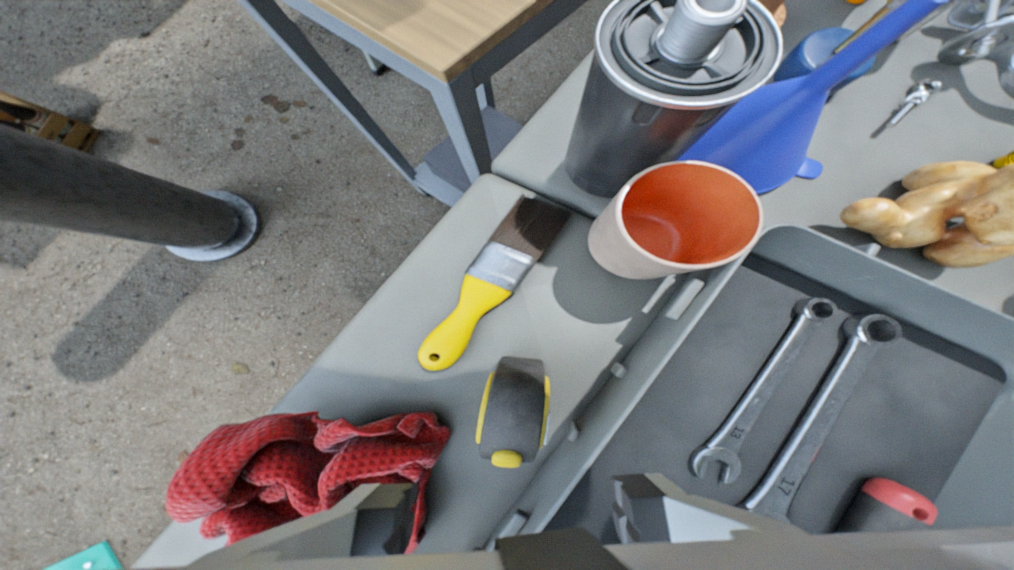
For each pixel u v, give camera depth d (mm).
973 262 212
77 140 990
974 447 195
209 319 958
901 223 211
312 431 198
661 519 68
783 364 192
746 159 214
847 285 201
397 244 996
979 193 193
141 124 1035
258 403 929
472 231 237
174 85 1054
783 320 202
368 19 248
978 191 194
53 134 941
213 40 1078
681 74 125
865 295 202
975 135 253
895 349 201
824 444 193
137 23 1081
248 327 957
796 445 186
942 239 220
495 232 225
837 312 203
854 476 190
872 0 268
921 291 176
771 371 192
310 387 221
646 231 238
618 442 191
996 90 258
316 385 222
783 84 185
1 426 911
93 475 898
